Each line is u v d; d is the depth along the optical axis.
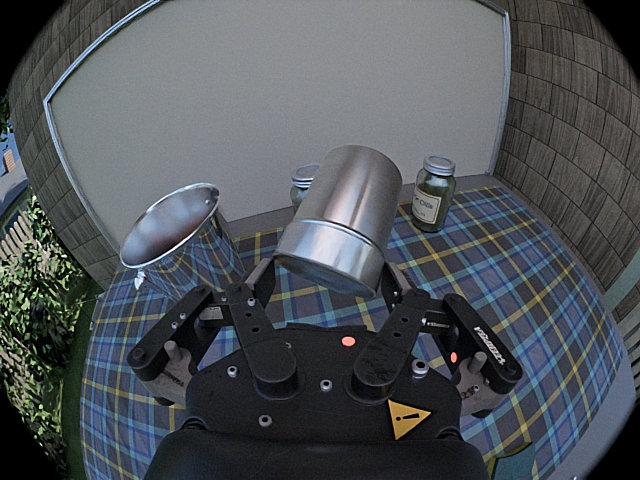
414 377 0.051
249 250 0.518
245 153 0.496
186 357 0.059
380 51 0.369
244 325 0.065
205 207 0.394
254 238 0.549
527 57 0.324
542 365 0.199
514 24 0.260
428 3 0.256
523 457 0.082
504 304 0.317
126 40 0.172
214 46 0.291
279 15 0.274
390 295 0.118
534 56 0.288
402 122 0.515
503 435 0.145
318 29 0.315
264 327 0.065
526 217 0.483
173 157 0.442
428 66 0.400
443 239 0.468
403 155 0.589
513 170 0.691
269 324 0.067
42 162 0.248
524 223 0.466
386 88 0.442
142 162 0.416
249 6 0.240
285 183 0.581
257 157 0.511
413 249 0.459
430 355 0.289
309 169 0.414
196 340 0.075
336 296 0.399
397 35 0.337
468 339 0.065
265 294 0.120
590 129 0.211
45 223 0.885
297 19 0.289
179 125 0.394
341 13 0.289
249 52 0.326
